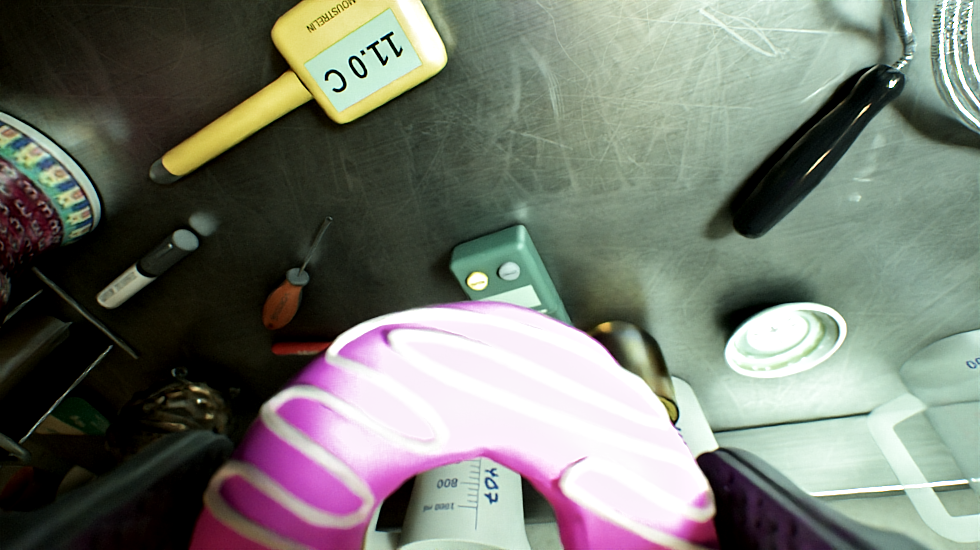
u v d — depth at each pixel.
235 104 0.273
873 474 0.426
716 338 0.399
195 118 0.280
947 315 0.369
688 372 0.433
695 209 0.311
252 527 0.067
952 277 0.342
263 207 0.324
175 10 0.240
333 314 0.398
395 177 0.303
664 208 0.311
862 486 0.422
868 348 0.400
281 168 0.302
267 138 0.288
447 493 0.375
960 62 0.242
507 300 0.335
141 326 0.422
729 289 0.359
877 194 0.297
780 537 0.073
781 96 0.258
